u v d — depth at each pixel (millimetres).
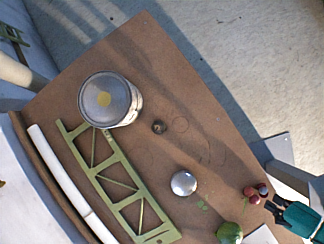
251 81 1466
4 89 789
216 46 1490
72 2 1600
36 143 630
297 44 1429
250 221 612
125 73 652
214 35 1492
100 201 658
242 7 1471
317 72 1412
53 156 642
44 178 614
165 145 640
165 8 1526
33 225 526
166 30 1524
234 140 621
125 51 653
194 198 630
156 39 644
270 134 1450
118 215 636
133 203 647
